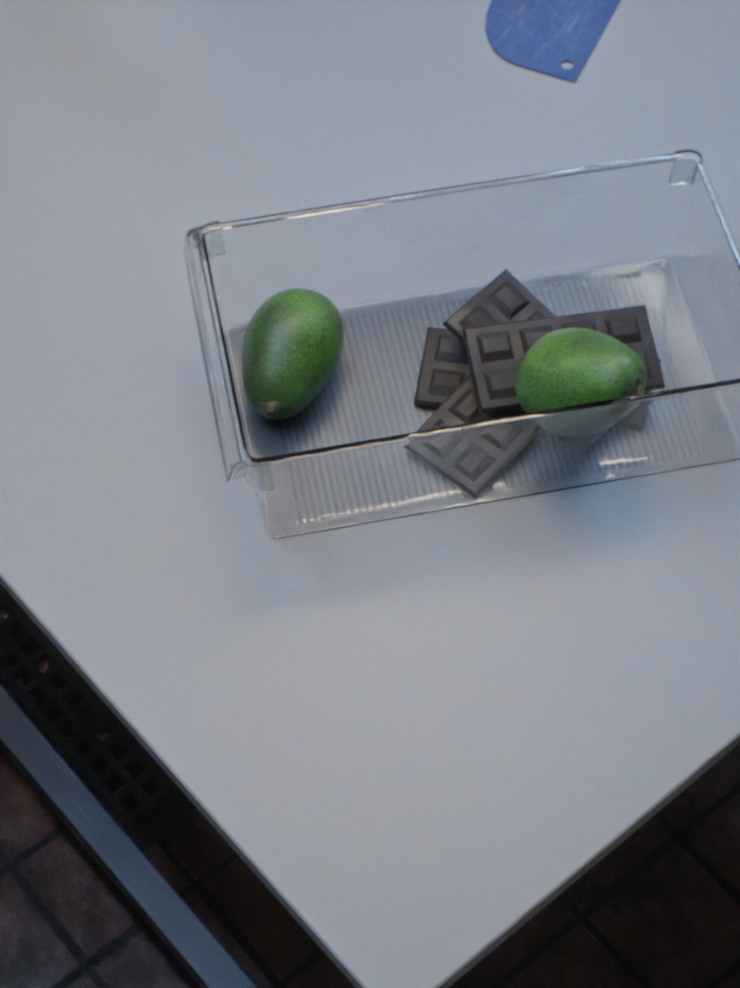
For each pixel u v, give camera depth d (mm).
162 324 1276
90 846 1736
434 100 1382
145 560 1178
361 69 1400
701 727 1111
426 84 1391
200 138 1366
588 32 1415
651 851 1959
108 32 1427
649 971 1891
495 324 1212
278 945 1913
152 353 1263
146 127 1373
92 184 1344
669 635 1144
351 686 1130
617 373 1109
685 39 1413
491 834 1079
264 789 1096
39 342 1270
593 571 1168
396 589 1164
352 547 1180
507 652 1140
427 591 1163
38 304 1287
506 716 1117
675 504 1193
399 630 1149
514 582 1165
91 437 1228
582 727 1113
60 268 1304
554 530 1184
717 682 1127
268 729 1116
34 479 1212
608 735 1110
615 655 1137
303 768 1102
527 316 1221
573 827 1080
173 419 1234
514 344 1206
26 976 1900
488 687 1128
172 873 1956
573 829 1079
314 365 1191
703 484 1201
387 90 1388
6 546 1185
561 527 1185
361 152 1355
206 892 1947
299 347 1185
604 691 1125
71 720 2036
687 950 1902
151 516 1195
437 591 1163
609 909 1927
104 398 1244
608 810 1085
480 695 1125
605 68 1397
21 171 1353
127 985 1893
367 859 1072
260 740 1112
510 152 1353
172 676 1135
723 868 1947
